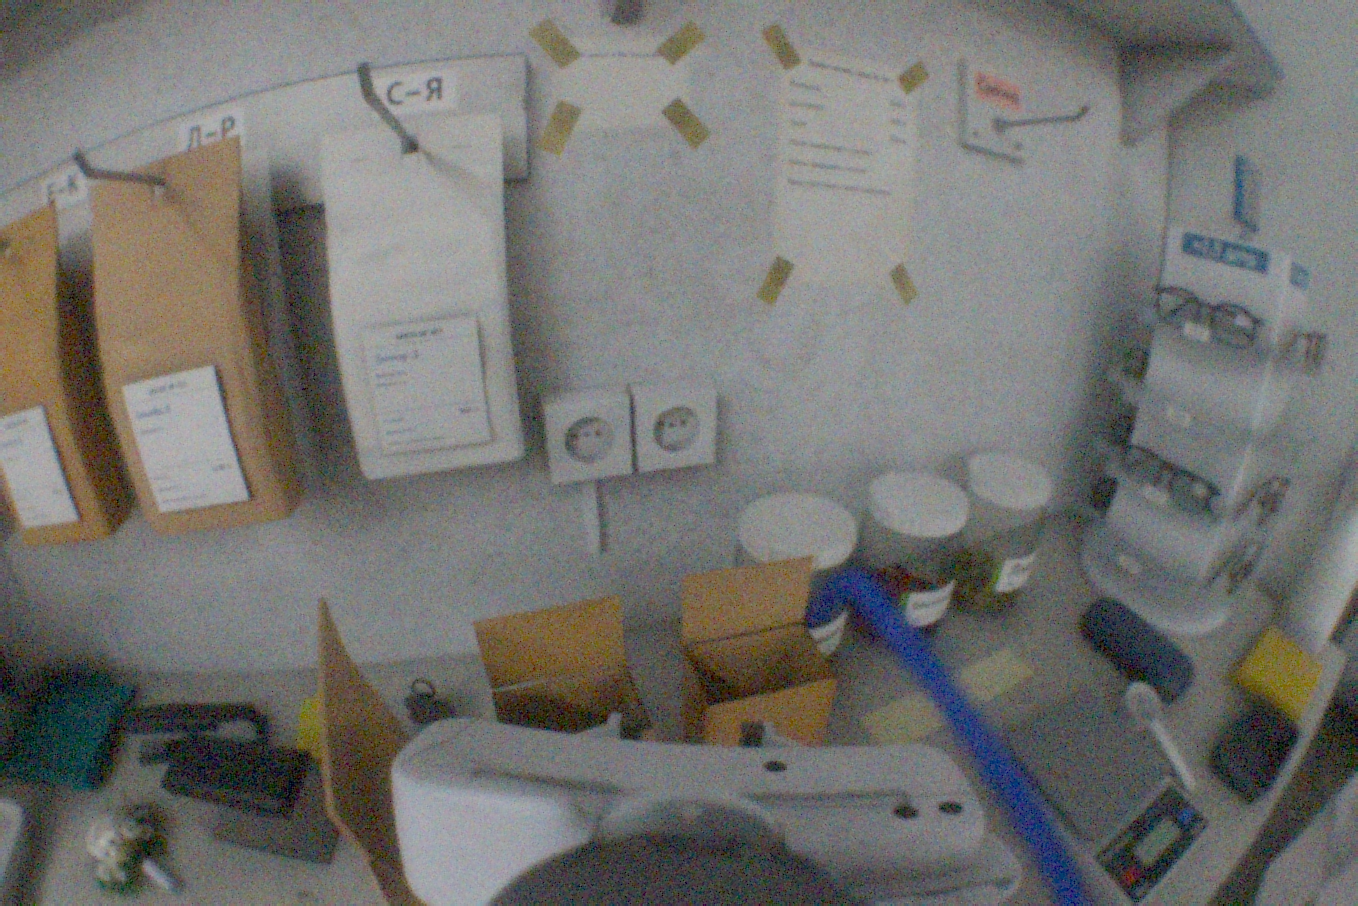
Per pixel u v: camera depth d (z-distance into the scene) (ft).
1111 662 1.442
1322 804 1.970
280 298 1.045
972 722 0.185
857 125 1.402
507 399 1.201
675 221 1.377
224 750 0.900
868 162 1.454
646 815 0.440
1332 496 1.228
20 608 1.055
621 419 1.411
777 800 0.515
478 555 1.564
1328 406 1.237
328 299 1.188
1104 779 0.942
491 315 1.131
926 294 1.681
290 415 1.075
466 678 1.563
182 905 0.656
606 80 1.187
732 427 1.651
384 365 1.081
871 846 0.408
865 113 1.393
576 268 1.352
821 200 1.461
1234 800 0.804
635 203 1.331
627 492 1.629
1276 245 1.374
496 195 1.079
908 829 0.425
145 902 0.606
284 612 1.437
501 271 1.123
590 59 1.155
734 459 1.694
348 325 1.045
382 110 0.705
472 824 0.418
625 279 1.398
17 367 0.641
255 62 0.897
